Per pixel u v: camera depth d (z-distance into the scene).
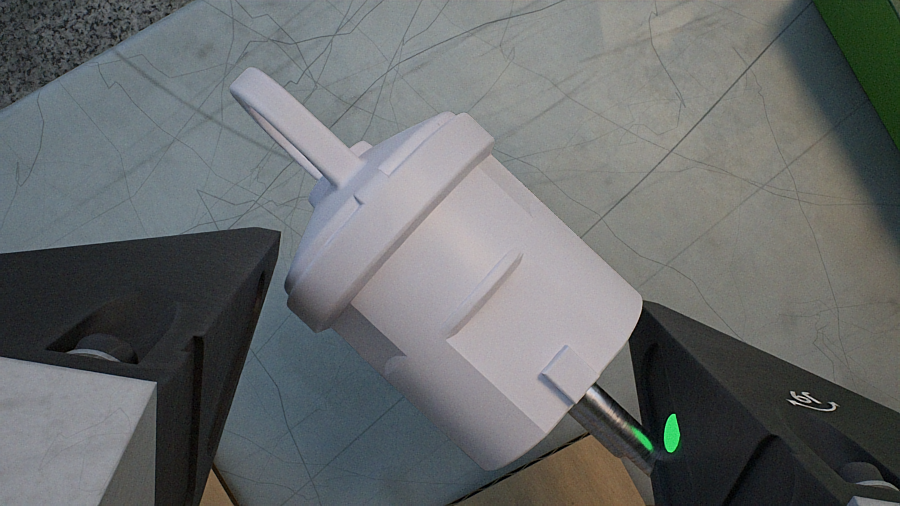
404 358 0.110
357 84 0.178
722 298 0.184
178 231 0.178
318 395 0.182
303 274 0.107
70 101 0.175
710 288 0.184
